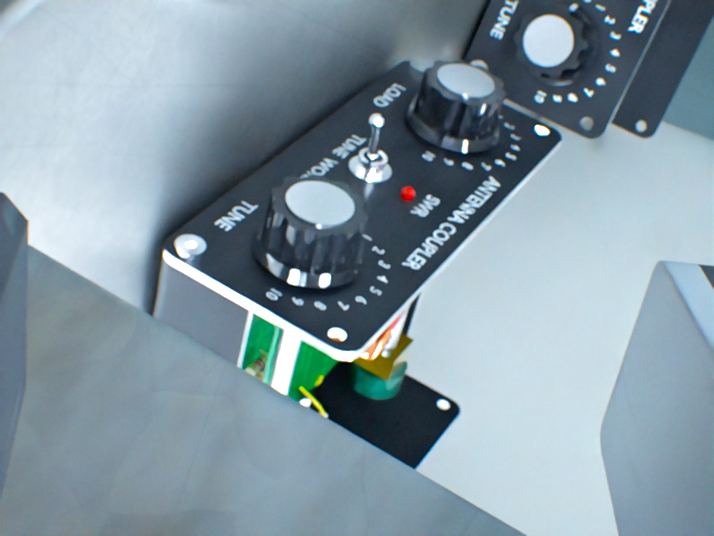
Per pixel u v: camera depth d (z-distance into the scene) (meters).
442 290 0.427
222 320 0.248
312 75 0.279
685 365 0.102
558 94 0.356
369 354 0.315
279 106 0.272
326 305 0.246
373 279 0.255
